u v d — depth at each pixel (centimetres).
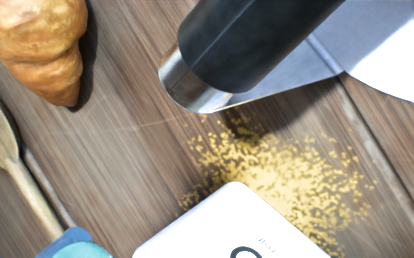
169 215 42.2
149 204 42.9
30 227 50.5
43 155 46.7
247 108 36.2
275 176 36.8
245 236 35.4
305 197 36.2
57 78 38.4
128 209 44.1
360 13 30.8
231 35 24.6
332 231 36.1
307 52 31.9
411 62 30.3
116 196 44.2
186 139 39.3
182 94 27.1
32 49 36.6
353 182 34.3
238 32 24.4
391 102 31.8
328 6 23.3
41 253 11.7
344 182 34.6
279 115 35.3
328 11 23.7
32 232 50.6
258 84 29.6
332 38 31.9
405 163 32.5
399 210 33.5
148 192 42.5
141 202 43.2
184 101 27.3
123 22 38.7
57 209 48.0
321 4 23.1
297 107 34.6
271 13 23.5
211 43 25.1
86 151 44.3
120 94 40.8
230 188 37.2
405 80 30.8
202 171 39.5
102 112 42.2
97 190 45.0
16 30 35.9
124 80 40.3
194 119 38.5
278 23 23.7
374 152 33.3
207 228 35.1
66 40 37.2
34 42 36.4
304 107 34.3
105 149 43.2
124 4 38.2
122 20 38.7
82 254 11.6
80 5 37.6
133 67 39.5
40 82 38.2
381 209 34.1
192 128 38.8
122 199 44.0
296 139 35.3
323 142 34.5
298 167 35.8
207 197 36.9
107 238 46.2
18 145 46.6
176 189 41.1
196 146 39.1
